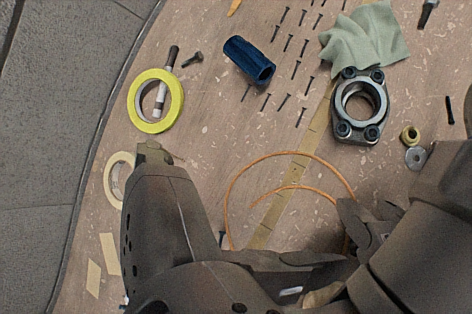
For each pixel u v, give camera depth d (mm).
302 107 355
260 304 72
